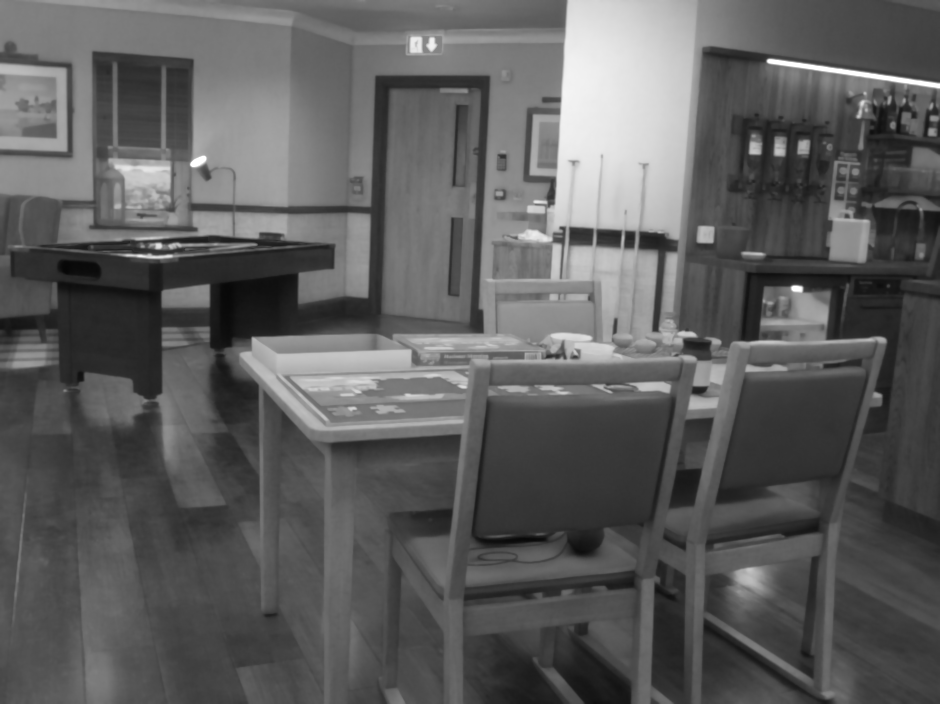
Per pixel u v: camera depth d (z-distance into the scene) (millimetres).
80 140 6938
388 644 2216
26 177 6839
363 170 8438
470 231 8256
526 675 2377
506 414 1649
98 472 3797
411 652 2468
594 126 5118
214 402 5072
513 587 1841
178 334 7111
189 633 2502
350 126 8421
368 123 8351
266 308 6211
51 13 6699
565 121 5174
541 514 1738
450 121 8172
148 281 4578
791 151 5158
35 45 6697
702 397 2260
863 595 2951
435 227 8374
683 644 2580
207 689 2231
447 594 1765
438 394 2114
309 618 2630
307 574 2925
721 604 2847
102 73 6955
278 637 2510
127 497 3525
